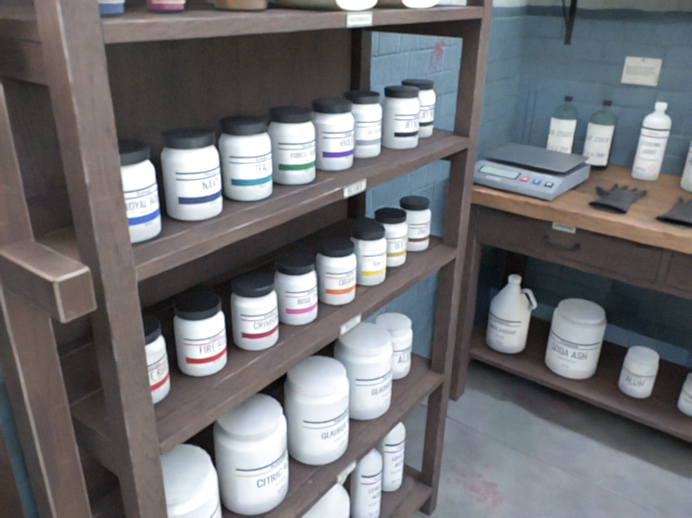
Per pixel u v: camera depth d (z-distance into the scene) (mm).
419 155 1261
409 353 1656
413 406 1574
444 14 1176
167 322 1175
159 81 1111
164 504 909
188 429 907
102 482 1258
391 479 1828
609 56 2248
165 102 1133
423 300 2307
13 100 917
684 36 2089
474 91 1372
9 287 675
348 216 1716
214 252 1339
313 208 1007
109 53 1019
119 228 717
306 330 1159
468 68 1363
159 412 932
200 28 733
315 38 1415
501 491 2021
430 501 1892
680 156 2214
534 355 2404
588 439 2262
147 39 680
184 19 712
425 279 2272
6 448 1015
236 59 1242
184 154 853
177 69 1135
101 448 903
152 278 1220
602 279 2535
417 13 1100
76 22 612
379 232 1292
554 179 1971
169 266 793
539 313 2761
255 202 976
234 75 1249
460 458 2157
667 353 2473
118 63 1037
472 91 1375
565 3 2279
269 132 1039
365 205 1719
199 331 979
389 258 1410
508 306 2341
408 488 1865
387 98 1278
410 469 1938
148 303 1229
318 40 1425
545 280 2691
